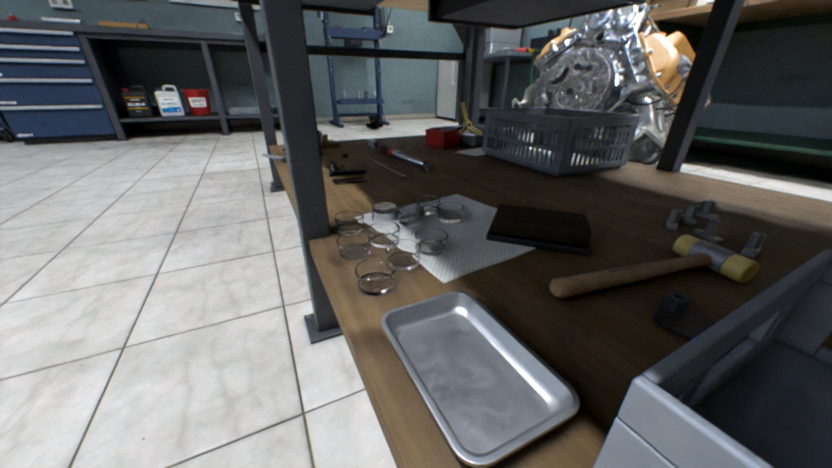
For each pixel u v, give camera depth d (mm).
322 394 528
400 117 4714
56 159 2175
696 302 402
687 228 612
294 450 447
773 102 2136
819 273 269
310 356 602
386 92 4482
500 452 216
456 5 1206
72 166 1991
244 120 3865
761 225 626
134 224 1168
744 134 2103
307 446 452
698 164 2092
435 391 282
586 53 1658
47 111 2615
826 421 241
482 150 1268
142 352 610
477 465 210
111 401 516
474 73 1771
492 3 1090
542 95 1845
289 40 432
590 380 295
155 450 447
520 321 369
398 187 852
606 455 178
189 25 3315
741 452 124
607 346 334
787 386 269
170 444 454
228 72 3613
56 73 2554
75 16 2951
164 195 1475
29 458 437
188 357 599
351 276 455
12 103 2514
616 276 418
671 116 1728
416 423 257
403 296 412
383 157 1206
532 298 409
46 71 2526
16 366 579
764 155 2219
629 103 1646
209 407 506
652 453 154
